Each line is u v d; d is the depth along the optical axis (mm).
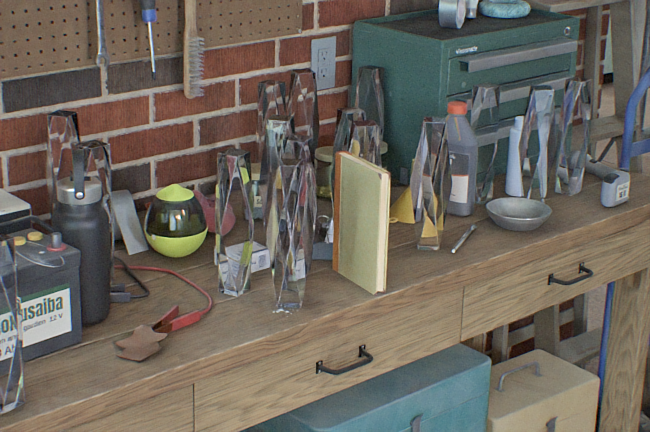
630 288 2846
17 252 1882
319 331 2069
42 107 2322
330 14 2737
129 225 2322
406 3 2887
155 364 1887
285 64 2690
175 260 2285
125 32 2371
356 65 2783
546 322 3236
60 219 1944
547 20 2872
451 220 2524
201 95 2558
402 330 2247
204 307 2094
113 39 2357
